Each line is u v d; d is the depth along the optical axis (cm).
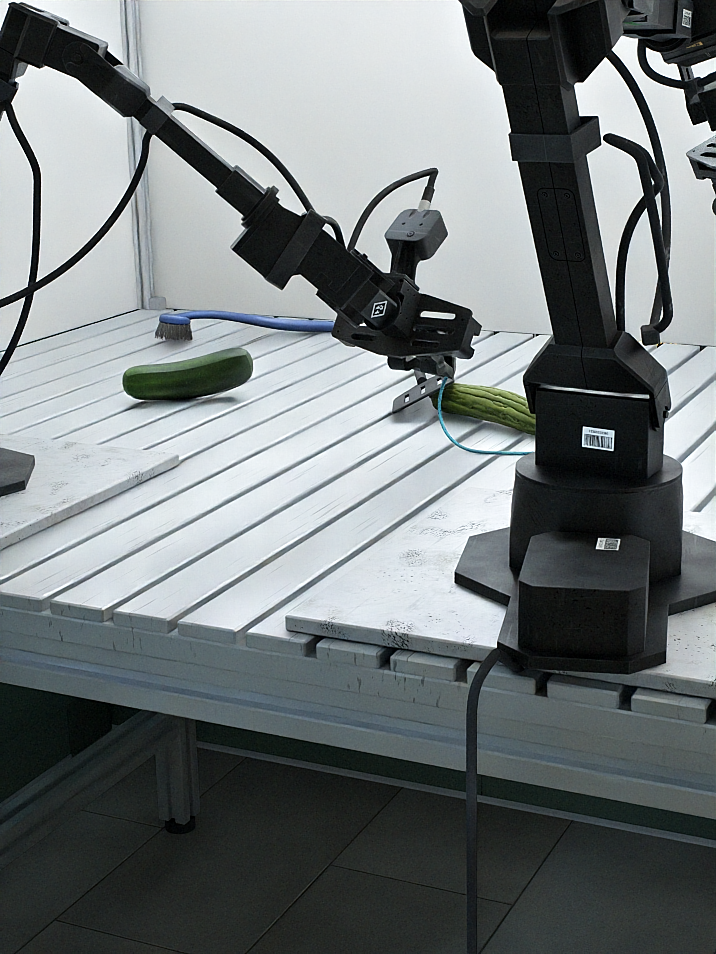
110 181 232.9
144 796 273.7
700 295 207.1
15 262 215.1
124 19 230.7
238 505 145.2
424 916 235.8
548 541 112.8
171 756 258.4
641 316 211.2
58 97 219.8
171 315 216.8
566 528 115.9
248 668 116.3
